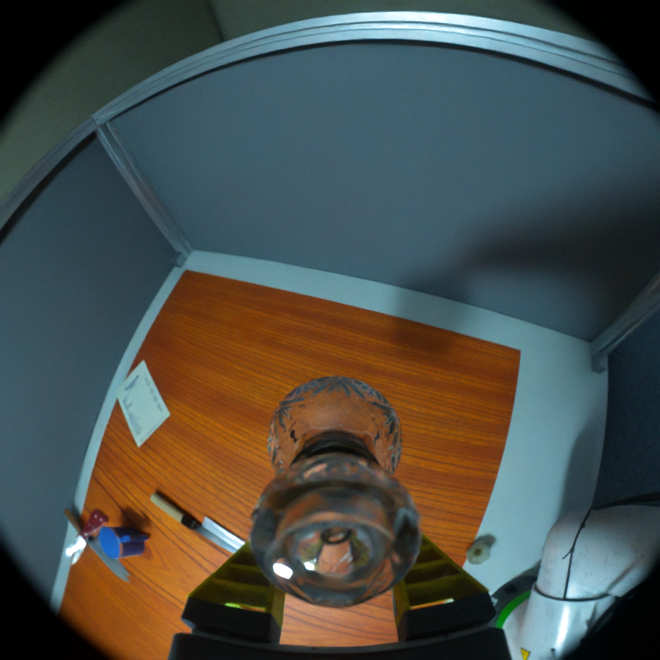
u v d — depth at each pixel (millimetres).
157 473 587
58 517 484
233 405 644
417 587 82
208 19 558
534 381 554
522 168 321
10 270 344
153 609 398
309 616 396
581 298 467
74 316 566
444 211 467
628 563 133
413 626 62
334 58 273
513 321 626
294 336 699
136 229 700
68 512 494
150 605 403
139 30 394
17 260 357
